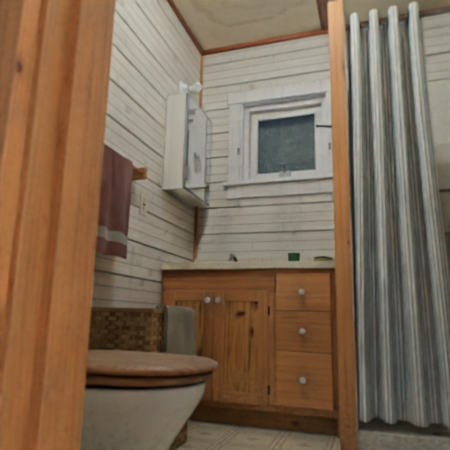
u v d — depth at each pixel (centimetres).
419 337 171.8
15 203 37.1
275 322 222.6
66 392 41.3
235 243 289.2
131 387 93.1
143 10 240.6
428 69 270.5
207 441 193.6
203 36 307.2
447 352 167.7
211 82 318.9
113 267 202.5
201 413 232.6
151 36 248.6
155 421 92.0
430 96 264.8
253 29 298.4
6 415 34.4
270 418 220.9
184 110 258.2
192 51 308.7
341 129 195.5
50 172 40.5
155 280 242.1
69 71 42.7
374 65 198.5
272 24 292.8
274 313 223.6
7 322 35.4
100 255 193.0
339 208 189.1
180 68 286.9
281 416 219.4
